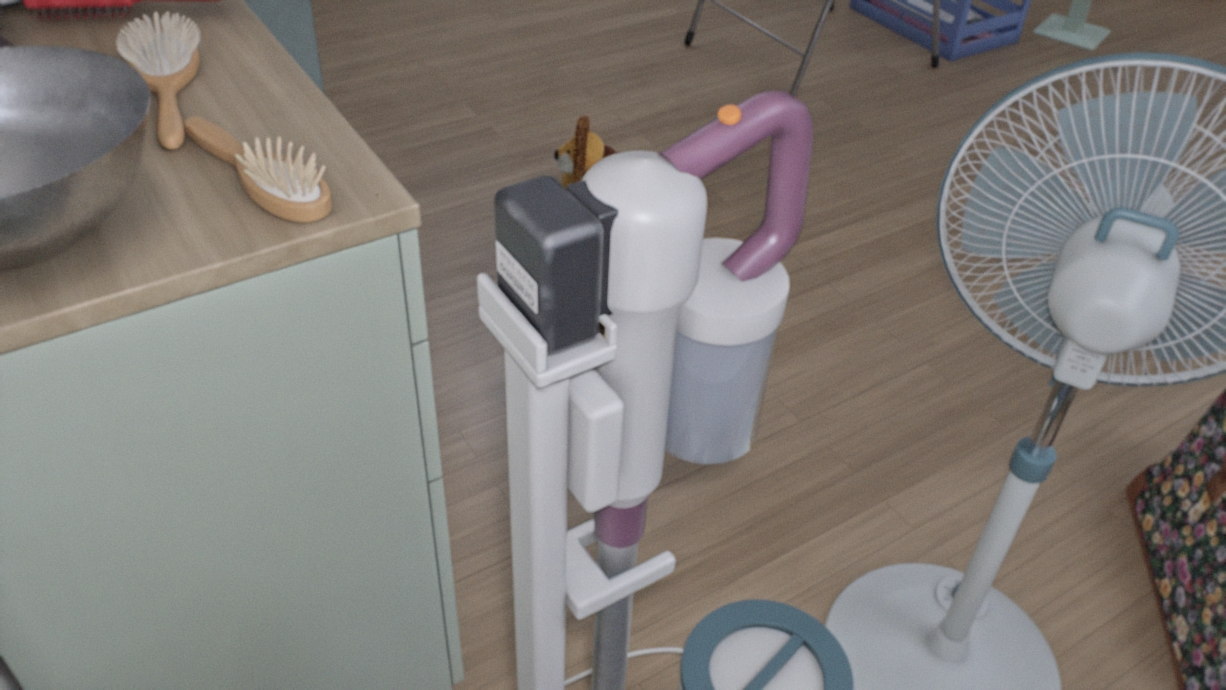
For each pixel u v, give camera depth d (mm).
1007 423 1950
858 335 2132
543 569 772
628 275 619
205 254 836
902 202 2526
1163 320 998
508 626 1574
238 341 882
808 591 1643
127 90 867
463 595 1614
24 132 900
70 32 1142
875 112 2875
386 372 997
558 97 2871
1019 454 1233
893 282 2276
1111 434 1937
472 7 3318
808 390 2000
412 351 1004
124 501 915
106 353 819
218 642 1092
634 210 595
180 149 959
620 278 622
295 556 1080
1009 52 3215
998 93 2996
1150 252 1002
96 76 883
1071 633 1598
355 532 1109
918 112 2885
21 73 887
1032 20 3416
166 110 985
